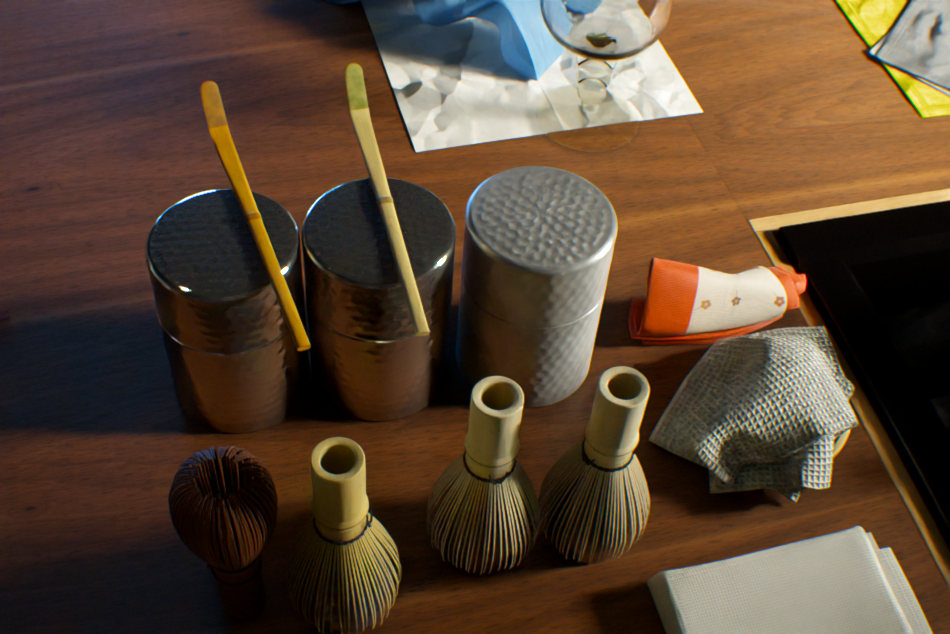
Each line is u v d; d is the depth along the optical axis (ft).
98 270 2.421
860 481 2.092
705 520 2.044
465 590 1.961
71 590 1.955
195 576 1.976
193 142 2.673
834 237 2.460
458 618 1.928
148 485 2.091
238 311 1.912
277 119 2.723
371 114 2.734
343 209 2.005
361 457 1.643
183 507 1.772
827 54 2.905
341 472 1.711
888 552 1.980
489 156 2.642
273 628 1.916
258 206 2.011
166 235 1.968
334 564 1.762
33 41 2.929
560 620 1.925
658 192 2.571
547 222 1.984
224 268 1.918
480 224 1.986
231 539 1.659
